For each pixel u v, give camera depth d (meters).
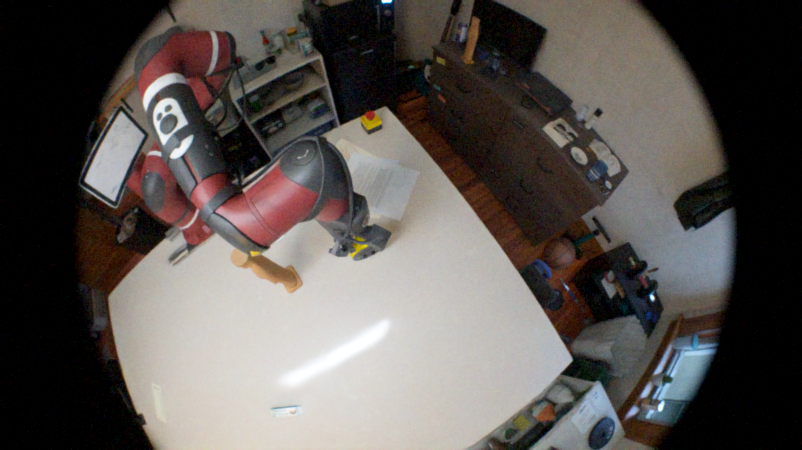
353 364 0.676
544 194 1.273
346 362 0.677
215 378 0.619
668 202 0.853
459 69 1.265
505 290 0.762
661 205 0.907
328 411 0.618
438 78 1.483
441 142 1.988
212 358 0.644
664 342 0.883
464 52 1.281
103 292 1.353
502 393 0.646
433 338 0.709
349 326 0.716
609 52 0.739
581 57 0.905
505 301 0.749
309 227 0.822
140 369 0.570
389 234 0.494
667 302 1.033
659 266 1.047
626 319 1.067
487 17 1.075
